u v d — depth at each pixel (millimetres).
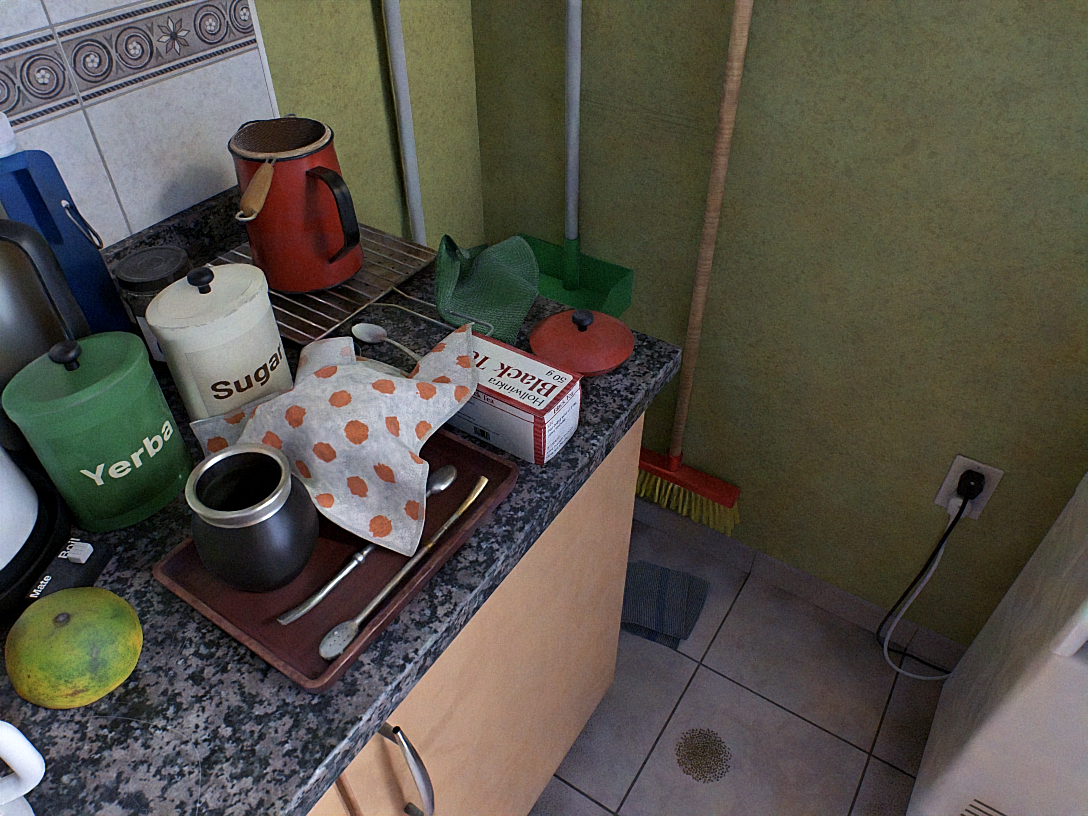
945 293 1068
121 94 805
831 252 1128
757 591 1589
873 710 1394
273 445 585
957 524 1274
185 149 891
